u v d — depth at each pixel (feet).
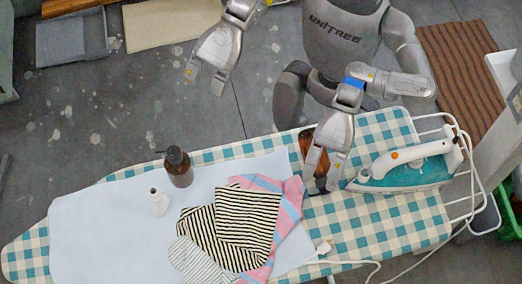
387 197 4.284
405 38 3.938
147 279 3.996
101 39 8.477
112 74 8.199
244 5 3.242
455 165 4.017
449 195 5.562
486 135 4.500
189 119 7.853
